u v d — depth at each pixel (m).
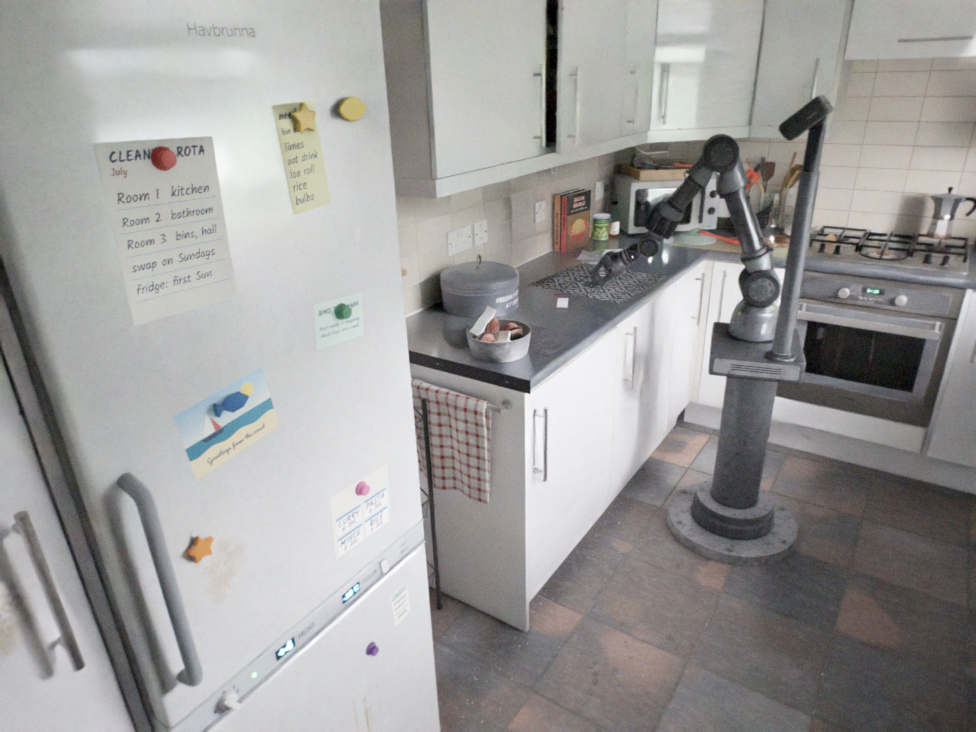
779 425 3.114
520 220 2.750
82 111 0.705
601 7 2.246
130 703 0.963
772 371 2.112
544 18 2.045
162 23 0.755
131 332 0.799
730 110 2.901
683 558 2.447
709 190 3.179
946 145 2.835
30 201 0.682
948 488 2.793
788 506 2.714
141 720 0.985
